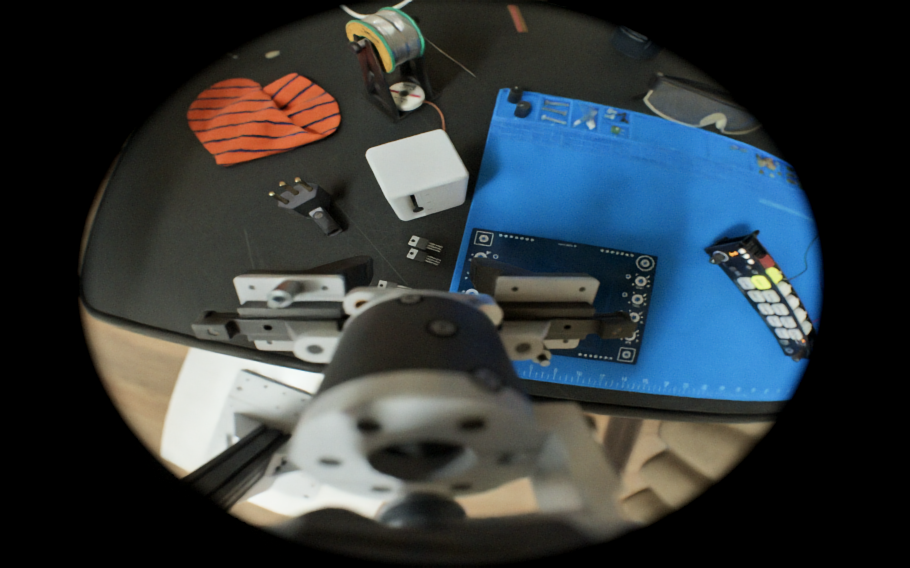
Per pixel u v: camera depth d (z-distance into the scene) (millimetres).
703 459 728
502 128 271
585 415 70
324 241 266
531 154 269
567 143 270
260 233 266
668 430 909
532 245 261
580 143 271
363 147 272
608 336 130
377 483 71
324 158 271
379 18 173
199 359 520
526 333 114
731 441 684
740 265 239
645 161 270
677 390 255
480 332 87
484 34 282
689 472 785
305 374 519
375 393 57
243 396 506
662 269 262
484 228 264
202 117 272
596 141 271
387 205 268
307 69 279
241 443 424
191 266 264
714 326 259
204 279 263
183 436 509
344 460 65
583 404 259
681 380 255
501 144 269
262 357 259
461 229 267
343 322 122
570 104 274
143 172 271
